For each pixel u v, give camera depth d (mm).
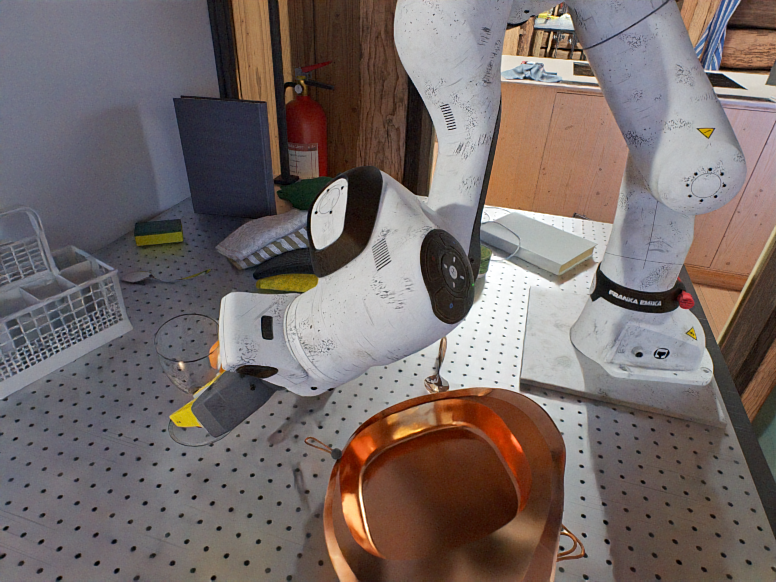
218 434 450
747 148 2223
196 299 964
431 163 1859
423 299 346
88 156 1043
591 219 2409
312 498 610
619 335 781
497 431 620
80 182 1036
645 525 594
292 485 625
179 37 1232
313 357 400
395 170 1701
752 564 558
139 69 1130
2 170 877
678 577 543
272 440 683
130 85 1114
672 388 779
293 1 1524
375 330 364
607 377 795
